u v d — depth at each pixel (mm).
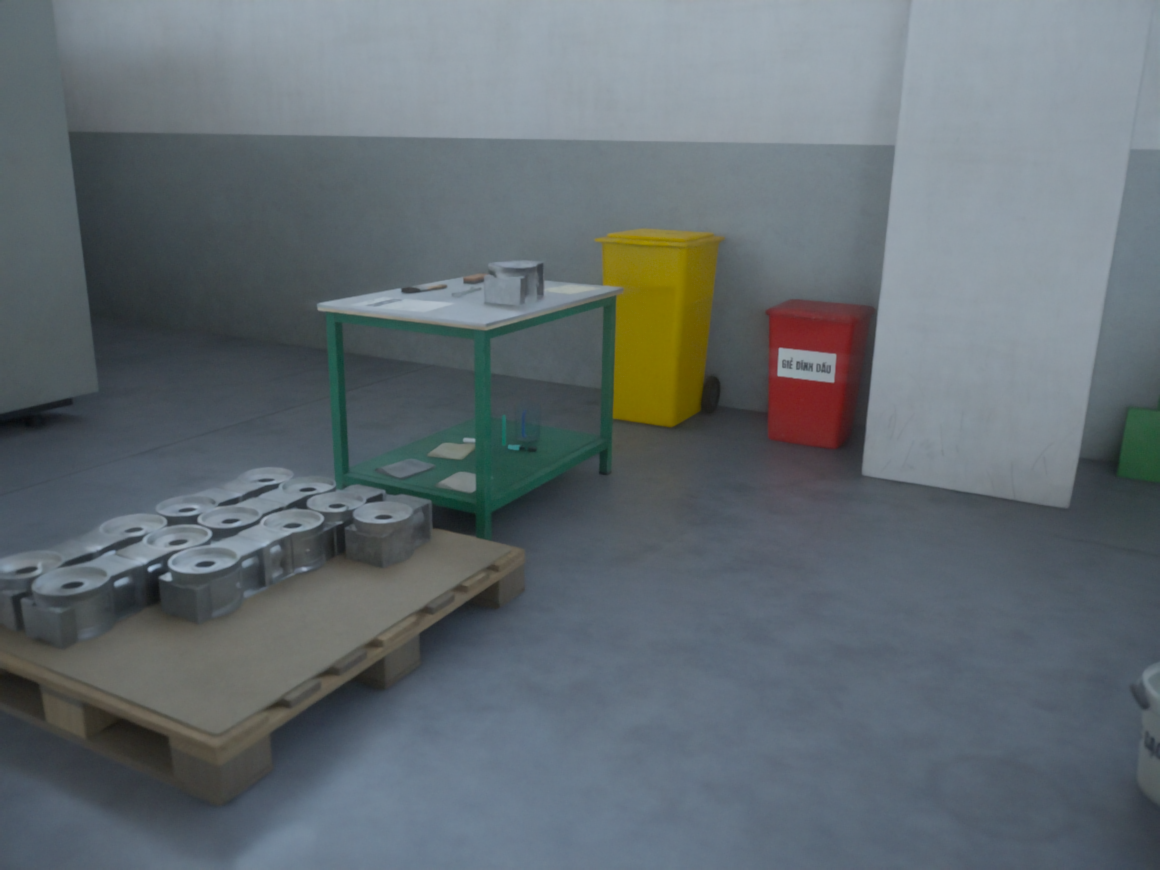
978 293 3832
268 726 2140
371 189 6077
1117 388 4399
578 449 3982
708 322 5013
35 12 4308
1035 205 3667
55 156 4485
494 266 3510
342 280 6358
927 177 3819
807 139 4776
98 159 7169
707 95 4956
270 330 6764
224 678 2261
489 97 5540
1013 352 3823
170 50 6587
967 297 3854
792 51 4712
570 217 5479
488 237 5761
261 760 2138
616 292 3943
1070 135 3560
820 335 4455
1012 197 3697
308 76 6099
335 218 6264
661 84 5054
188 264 6988
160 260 7113
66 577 2504
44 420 4754
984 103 3666
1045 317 3741
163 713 2120
